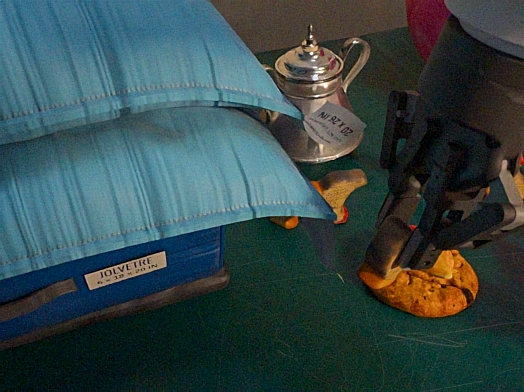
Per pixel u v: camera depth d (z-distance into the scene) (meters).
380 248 0.400
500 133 0.312
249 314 0.538
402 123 0.408
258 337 0.516
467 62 0.306
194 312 0.546
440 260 0.520
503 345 0.487
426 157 0.374
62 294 0.480
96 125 0.392
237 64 0.380
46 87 0.345
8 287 0.442
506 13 0.278
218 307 0.548
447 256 0.522
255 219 0.644
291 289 0.557
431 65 0.333
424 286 0.521
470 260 0.566
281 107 0.396
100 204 0.376
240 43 0.394
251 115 0.443
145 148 0.386
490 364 0.474
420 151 0.375
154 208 0.386
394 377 0.473
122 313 0.542
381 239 0.400
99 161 0.381
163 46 0.358
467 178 0.338
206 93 0.372
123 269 0.478
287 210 0.403
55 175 0.372
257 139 0.411
